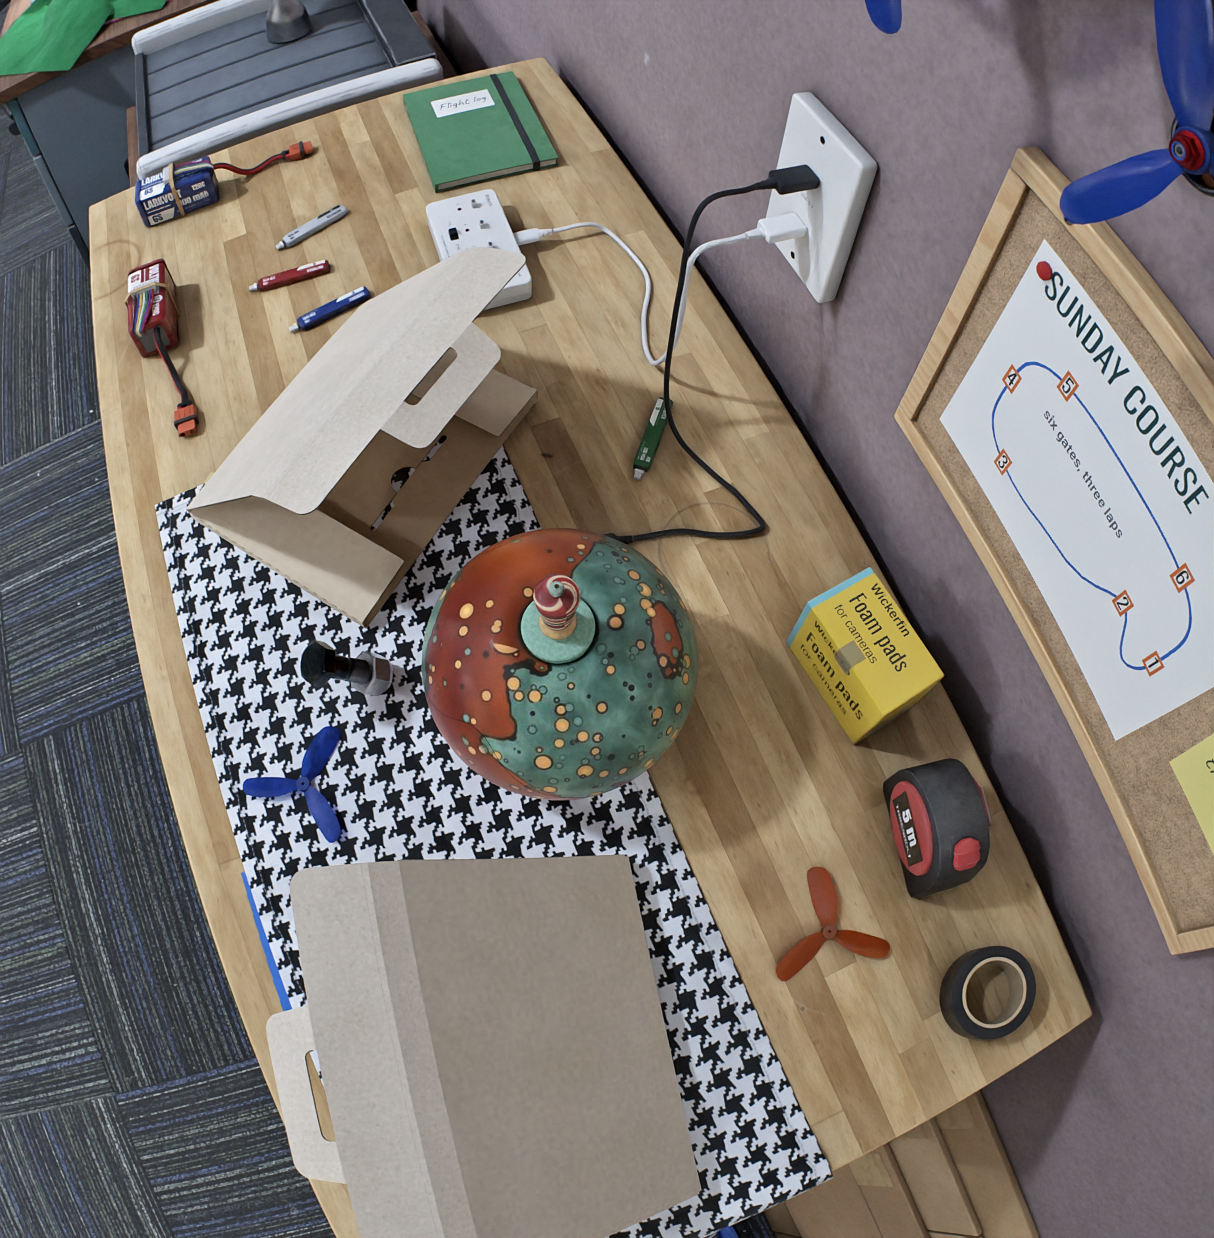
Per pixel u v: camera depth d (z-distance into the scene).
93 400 1.641
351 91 0.828
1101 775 0.425
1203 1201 0.400
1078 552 0.397
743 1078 0.466
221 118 0.858
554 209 0.698
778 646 0.564
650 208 0.702
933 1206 0.793
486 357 0.473
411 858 0.507
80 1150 1.119
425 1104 0.343
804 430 0.653
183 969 1.256
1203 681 0.336
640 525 0.591
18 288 1.769
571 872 0.461
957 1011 0.464
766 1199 0.437
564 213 0.697
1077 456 0.373
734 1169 0.445
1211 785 0.345
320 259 0.674
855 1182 0.911
